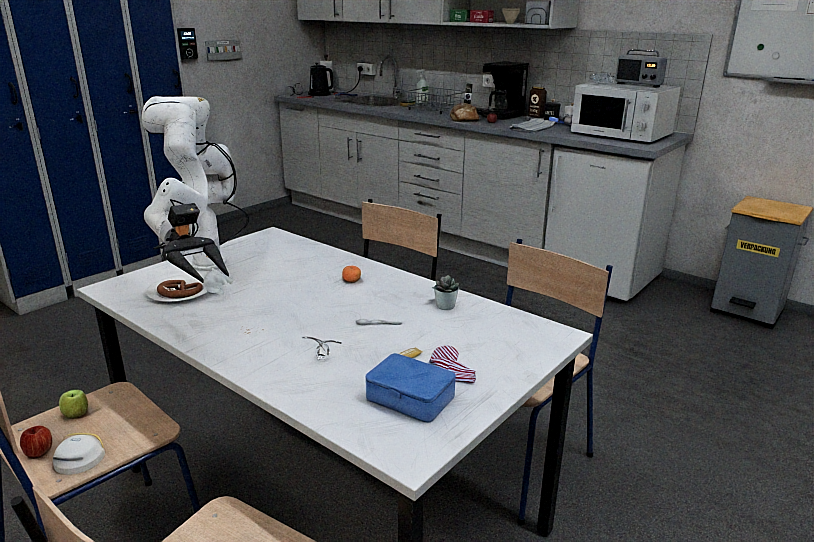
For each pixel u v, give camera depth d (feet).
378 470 4.077
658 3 11.522
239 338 5.637
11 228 10.709
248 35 15.226
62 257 11.513
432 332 5.769
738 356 10.101
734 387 9.282
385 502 7.092
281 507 7.009
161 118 5.719
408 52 15.426
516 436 8.191
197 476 7.453
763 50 10.663
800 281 11.413
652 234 11.746
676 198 12.381
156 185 12.592
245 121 15.801
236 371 5.136
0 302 11.665
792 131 10.784
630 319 11.252
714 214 12.015
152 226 5.424
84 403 6.058
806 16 10.144
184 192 5.453
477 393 4.876
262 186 16.753
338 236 15.088
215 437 8.120
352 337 5.671
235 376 5.067
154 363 9.757
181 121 5.707
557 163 11.665
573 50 12.773
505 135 12.088
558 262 7.222
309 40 16.706
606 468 7.642
